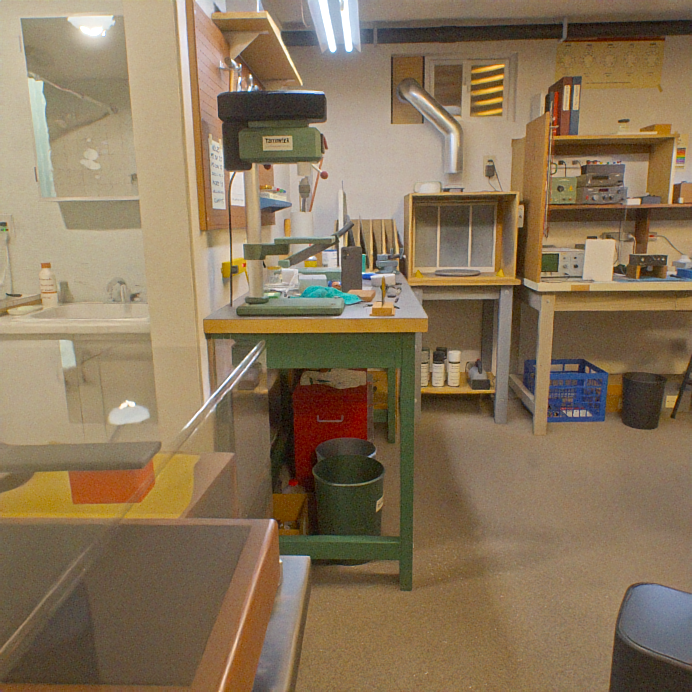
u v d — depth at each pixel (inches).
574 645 61.09
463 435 120.13
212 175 65.14
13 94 82.06
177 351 62.09
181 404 63.35
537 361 116.72
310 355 64.61
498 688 55.66
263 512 79.30
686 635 41.86
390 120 132.91
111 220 85.30
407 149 134.11
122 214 85.06
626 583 71.25
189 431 63.98
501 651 60.39
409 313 64.82
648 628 42.62
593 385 132.06
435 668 58.23
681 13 119.08
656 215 133.96
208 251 66.97
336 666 58.66
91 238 85.97
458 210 130.18
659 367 142.72
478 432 121.69
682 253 136.11
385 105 132.26
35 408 73.36
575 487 96.54
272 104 60.36
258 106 60.45
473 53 130.58
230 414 67.35
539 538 81.43
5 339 71.26
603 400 126.14
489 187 135.22
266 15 68.22
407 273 124.51
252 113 60.62
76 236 85.99
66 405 72.79
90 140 78.33
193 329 61.52
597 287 111.57
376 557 69.59
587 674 57.22
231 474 21.65
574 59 128.74
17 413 73.60
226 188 71.73
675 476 100.10
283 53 83.10
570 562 75.71
